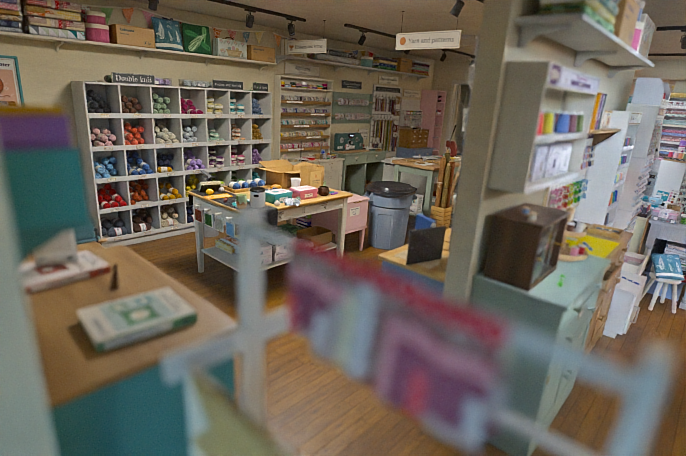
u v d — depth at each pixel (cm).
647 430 39.4
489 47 175.4
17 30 349.5
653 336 332.4
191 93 494.9
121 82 410.8
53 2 362.2
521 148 178.1
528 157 176.8
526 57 189.2
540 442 65.5
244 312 85.7
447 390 55.1
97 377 110.5
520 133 177.2
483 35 176.1
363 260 453.0
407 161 557.0
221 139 512.8
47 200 93.0
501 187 187.1
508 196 214.8
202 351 80.0
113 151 446.4
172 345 126.4
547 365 189.4
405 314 58.4
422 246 229.0
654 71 627.6
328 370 268.2
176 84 484.6
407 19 445.1
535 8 183.6
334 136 678.8
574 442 221.1
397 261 233.0
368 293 62.2
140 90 445.7
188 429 136.8
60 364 114.5
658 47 511.2
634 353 307.2
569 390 255.7
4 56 364.8
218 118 521.4
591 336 288.1
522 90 173.5
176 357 76.4
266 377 258.0
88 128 397.5
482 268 212.7
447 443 216.0
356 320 64.3
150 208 483.5
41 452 72.3
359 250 481.8
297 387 250.9
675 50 524.0
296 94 615.6
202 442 73.4
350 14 437.4
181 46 463.9
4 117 86.1
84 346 123.0
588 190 319.7
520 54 183.7
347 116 697.9
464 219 197.9
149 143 454.0
